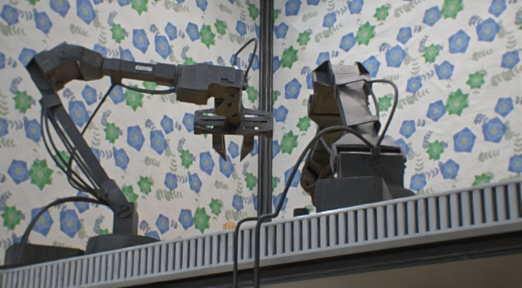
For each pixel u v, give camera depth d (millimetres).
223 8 2669
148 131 2345
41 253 1539
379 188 1161
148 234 2278
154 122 2367
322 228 1094
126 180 2256
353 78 1557
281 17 2777
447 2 2426
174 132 2416
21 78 2076
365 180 1161
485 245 1006
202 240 1209
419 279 1330
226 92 1724
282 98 2696
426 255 1047
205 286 1239
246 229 1166
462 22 2382
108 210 2195
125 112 2296
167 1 2492
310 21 2702
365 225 1061
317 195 1179
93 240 1606
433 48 2417
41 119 1663
